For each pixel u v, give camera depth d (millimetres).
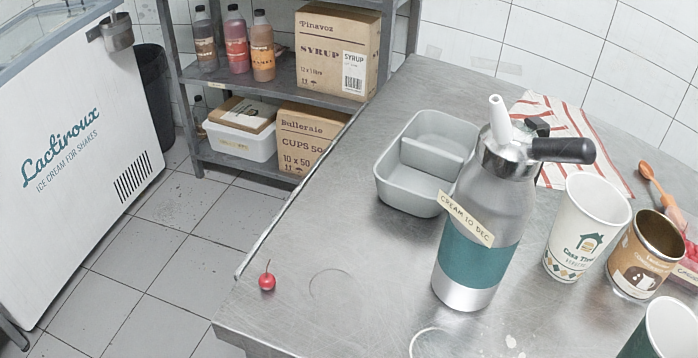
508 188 388
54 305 1623
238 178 1911
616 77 1075
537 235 613
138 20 1587
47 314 1605
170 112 1893
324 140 1521
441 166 633
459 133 679
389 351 528
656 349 377
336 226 613
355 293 563
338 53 1215
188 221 1798
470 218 426
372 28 1107
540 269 585
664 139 1145
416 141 627
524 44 1150
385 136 707
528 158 357
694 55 847
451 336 537
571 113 777
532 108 768
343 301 558
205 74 1456
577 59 1099
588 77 1131
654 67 968
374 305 555
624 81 1070
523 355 525
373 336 536
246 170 1763
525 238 609
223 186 1889
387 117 734
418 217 622
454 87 794
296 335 537
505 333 539
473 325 544
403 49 1360
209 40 1342
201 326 1573
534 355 525
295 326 542
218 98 1872
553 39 1085
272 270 579
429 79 805
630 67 1018
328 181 654
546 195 653
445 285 528
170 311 1602
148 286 1653
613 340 535
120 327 1574
